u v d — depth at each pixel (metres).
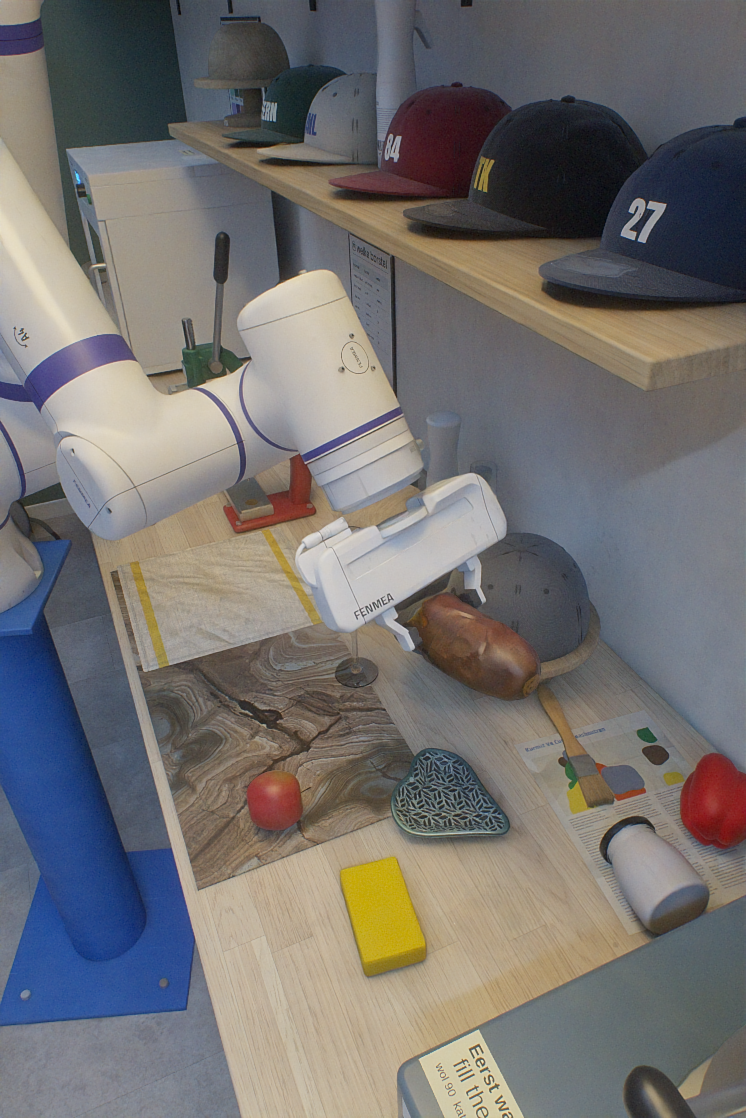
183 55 2.508
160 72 2.584
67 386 0.675
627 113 0.839
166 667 1.091
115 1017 1.600
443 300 1.322
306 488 1.404
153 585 1.246
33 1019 1.590
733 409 0.807
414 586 0.723
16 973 1.667
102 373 0.680
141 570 1.281
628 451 0.978
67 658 2.501
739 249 0.563
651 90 0.802
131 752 2.174
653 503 0.959
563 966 0.740
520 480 1.237
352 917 0.758
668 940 0.654
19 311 0.672
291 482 1.413
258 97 1.554
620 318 0.559
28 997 1.621
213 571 1.272
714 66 0.727
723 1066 0.489
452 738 0.974
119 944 1.673
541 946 0.756
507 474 1.270
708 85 0.738
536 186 0.738
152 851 1.900
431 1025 0.701
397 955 0.728
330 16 1.448
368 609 0.703
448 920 0.781
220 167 1.781
